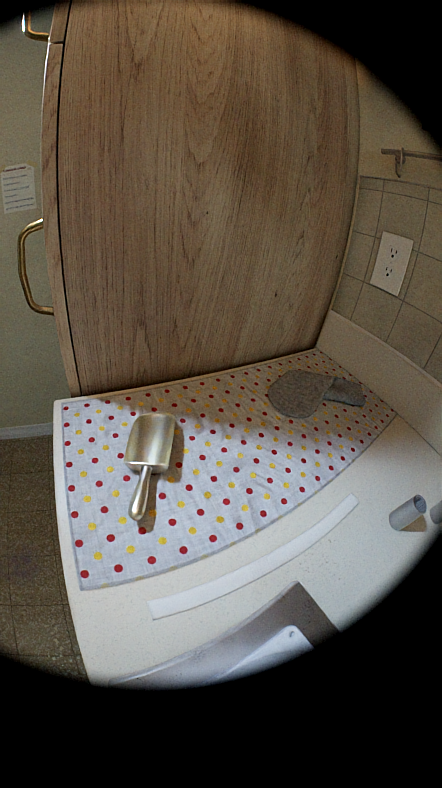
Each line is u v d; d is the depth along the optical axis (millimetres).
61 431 288
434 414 205
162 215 263
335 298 435
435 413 203
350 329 397
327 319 456
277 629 77
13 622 374
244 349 430
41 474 1036
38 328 950
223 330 388
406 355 276
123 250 273
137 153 215
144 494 199
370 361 352
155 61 151
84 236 250
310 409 315
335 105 206
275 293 383
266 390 369
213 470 245
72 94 156
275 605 98
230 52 150
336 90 187
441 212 154
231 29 125
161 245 283
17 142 557
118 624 101
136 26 115
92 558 154
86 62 136
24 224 725
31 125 539
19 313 889
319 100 201
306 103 204
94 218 242
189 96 186
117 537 176
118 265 281
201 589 130
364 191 292
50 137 179
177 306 337
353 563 113
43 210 221
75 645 351
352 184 305
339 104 205
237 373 410
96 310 302
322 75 170
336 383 364
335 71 161
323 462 236
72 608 109
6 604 434
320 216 326
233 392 366
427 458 185
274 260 346
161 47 139
